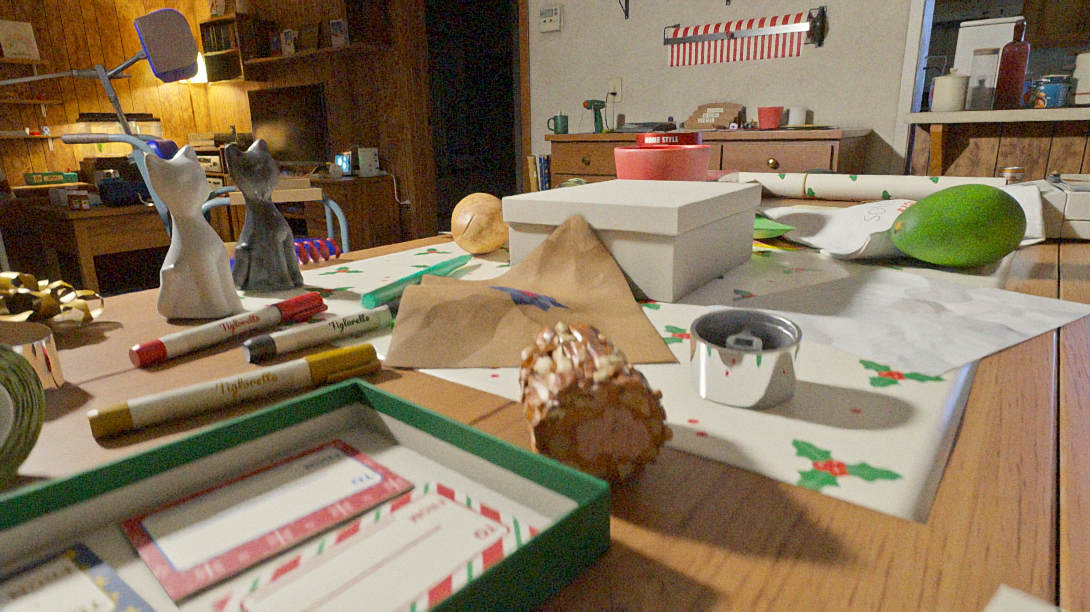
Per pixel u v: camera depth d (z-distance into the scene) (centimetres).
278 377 30.0
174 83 561.1
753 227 58.7
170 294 42.3
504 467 20.9
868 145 265.9
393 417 24.8
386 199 438.0
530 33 355.4
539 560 16.0
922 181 95.0
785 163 243.6
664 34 293.7
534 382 22.8
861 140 258.1
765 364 26.9
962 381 30.3
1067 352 33.9
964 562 17.9
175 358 36.1
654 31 311.5
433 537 18.9
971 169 247.3
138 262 309.1
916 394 28.9
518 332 36.3
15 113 478.8
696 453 24.1
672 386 30.4
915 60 248.6
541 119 363.6
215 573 17.5
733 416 27.1
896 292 46.1
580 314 40.8
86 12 503.8
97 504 19.8
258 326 39.8
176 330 41.0
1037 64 484.7
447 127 811.0
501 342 35.2
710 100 302.2
